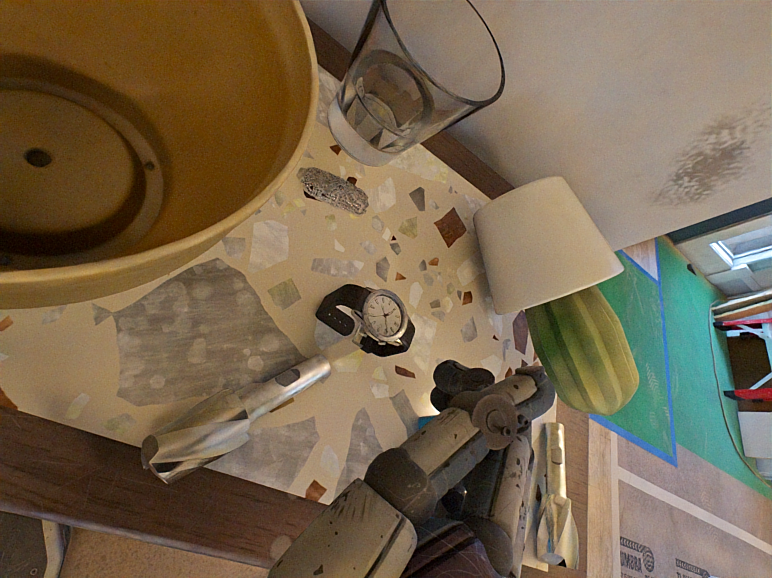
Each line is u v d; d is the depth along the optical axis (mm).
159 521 166
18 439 150
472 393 114
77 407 160
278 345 212
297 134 131
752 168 329
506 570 92
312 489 200
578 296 265
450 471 99
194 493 175
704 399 2287
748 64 270
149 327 182
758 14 246
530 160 380
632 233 423
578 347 260
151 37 178
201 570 813
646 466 1779
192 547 170
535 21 281
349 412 222
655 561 1619
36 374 156
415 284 276
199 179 184
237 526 180
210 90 181
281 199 238
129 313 179
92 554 733
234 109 176
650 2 255
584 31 279
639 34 272
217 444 168
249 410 179
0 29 163
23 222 154
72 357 164
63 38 174
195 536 171
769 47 259
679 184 360
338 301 203
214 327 197
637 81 297
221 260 208
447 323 282
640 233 421
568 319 264
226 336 199
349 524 89
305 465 201
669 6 255
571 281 244
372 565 84
